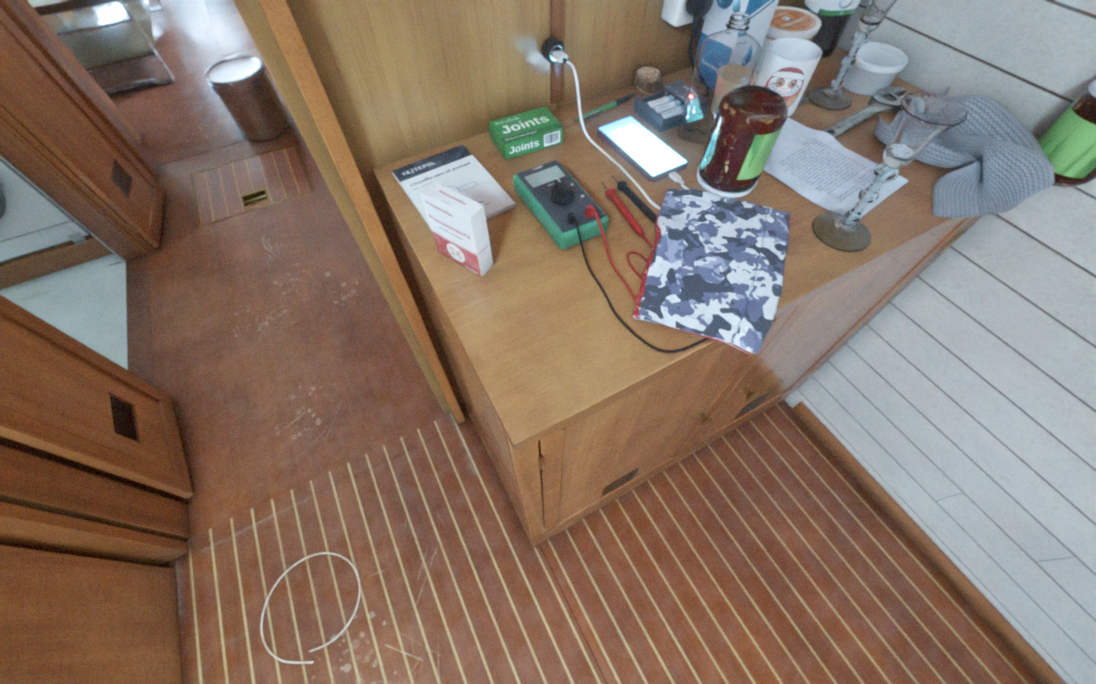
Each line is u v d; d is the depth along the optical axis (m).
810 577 1.155
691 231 0.580
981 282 0.816
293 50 0.487
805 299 0.550
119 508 1.041
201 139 2.263
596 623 1.107
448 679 1.050
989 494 0.963
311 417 1.420
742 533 1.215
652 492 1.278
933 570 1.160
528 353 0.494
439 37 0.589
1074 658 0.944
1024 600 0.989
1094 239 0.666
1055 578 0.912
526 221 0.610
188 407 1.445
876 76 0.740
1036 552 0.924
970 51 0.703
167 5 3.165
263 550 1.209
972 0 0.678
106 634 0.929
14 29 1.443
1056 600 0.928
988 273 0.803
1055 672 0.991
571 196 0.580
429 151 0.700
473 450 1.353
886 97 0.742
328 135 0.570
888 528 1.217
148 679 0.975
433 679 1.050
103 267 1.774
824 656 1.064
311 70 0.509
